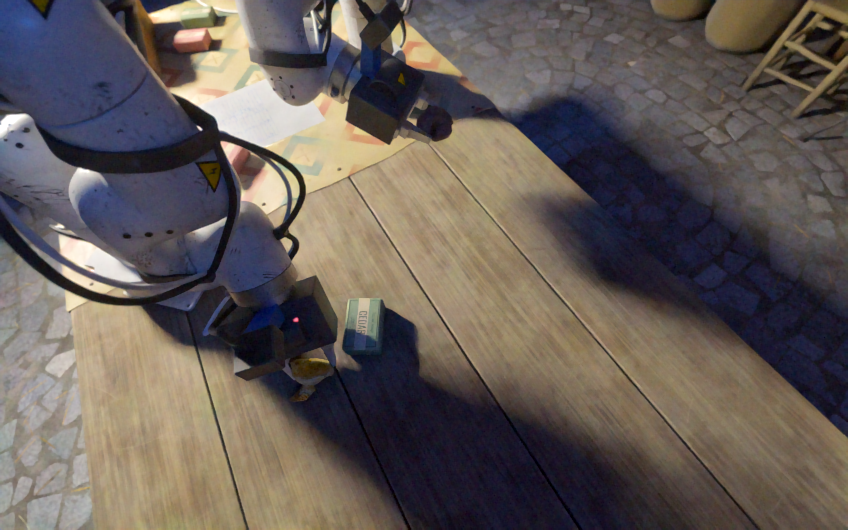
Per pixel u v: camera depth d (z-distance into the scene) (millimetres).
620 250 577
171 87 851
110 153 247
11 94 210
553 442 457
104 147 244
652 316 524
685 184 1589
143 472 471
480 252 592
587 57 2036
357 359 523
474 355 514
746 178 1580
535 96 1914
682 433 453
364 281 581
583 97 1884
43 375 1366
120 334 565
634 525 413
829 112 1732
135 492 461
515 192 645
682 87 1872
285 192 677
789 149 1641
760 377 477
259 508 444
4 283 1573
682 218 1506
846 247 1401
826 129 1590
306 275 593
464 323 537
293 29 424
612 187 1604
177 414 503
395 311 553
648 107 1822
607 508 422
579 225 604
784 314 1294
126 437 493
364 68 499
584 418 467
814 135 1668
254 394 509
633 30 2122
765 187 1554
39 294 1535
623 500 424
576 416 469
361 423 495
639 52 2025
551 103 1880
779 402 462
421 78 541
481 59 2090
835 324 1267
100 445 490
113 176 267
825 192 1523
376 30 437
